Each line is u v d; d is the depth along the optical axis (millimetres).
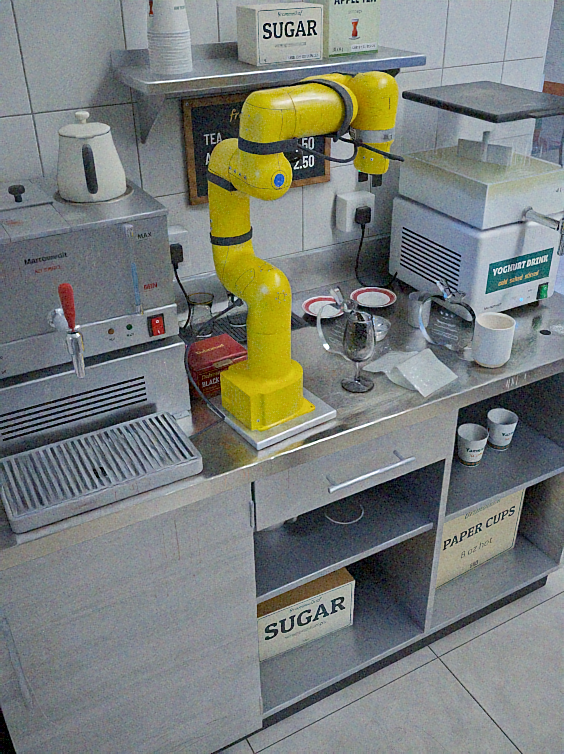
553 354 1608
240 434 1358
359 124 1248
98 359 1307
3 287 1160
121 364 1315
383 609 1987
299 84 1189
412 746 1791
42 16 1351
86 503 1176
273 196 1173
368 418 1405
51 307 1214
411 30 1737
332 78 1247
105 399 1331
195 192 1636
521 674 1960
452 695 1909
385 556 1997
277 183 1159
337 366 1574
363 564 2129
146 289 1284
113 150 1268
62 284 1088
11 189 1239
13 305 1181
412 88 1811
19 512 1178
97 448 1322
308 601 1816
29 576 1189
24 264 1160
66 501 1164
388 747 1789
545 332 1695
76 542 1176
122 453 1266
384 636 1911
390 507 1785
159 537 1288
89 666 1347
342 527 1727
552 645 2038
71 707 1373
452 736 1812
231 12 1514
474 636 2067
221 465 1286
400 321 1751
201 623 1445
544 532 2137
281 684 1793
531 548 2177
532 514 2163
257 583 1582
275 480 1365
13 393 1239
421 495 1754
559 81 5196
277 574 1603
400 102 1812
